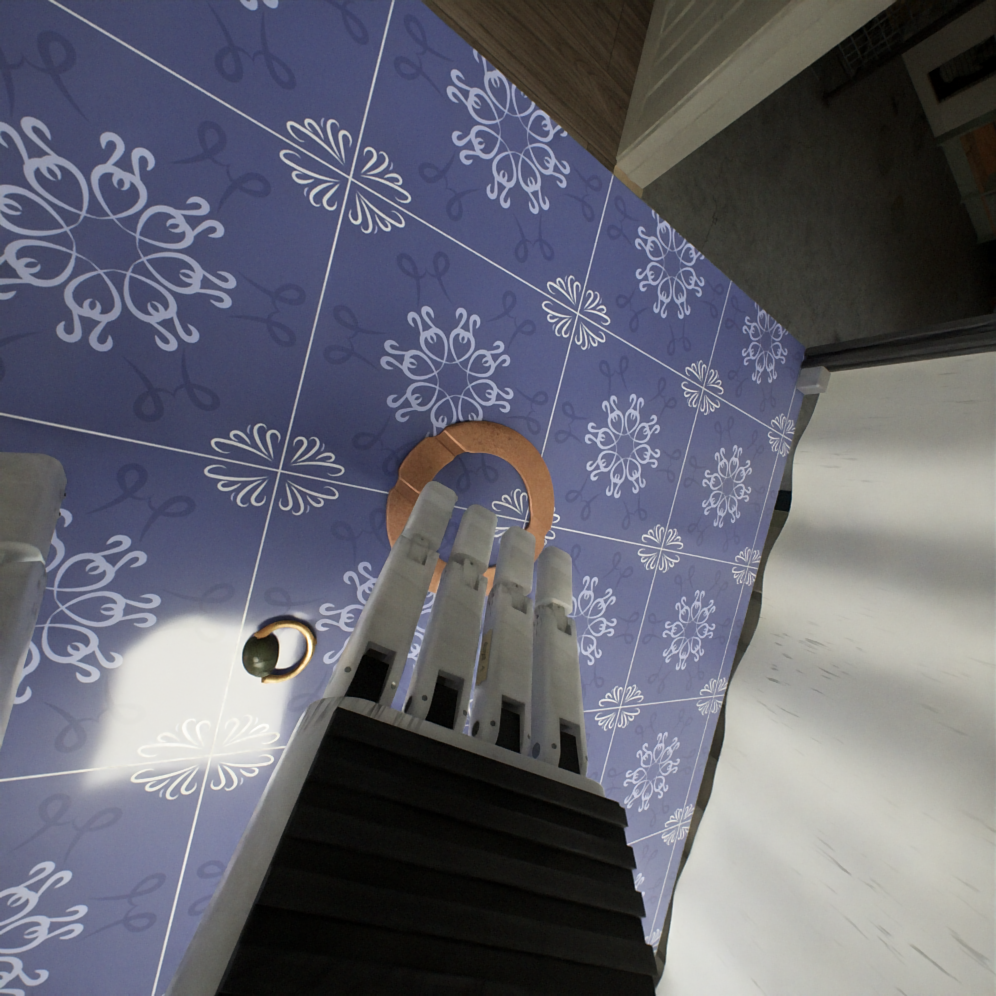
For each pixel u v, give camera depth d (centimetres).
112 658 14.0
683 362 26.8
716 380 28.9
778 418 33.8
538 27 95.3
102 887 14.8
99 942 15.0
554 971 6.1
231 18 13.2
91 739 14.0
